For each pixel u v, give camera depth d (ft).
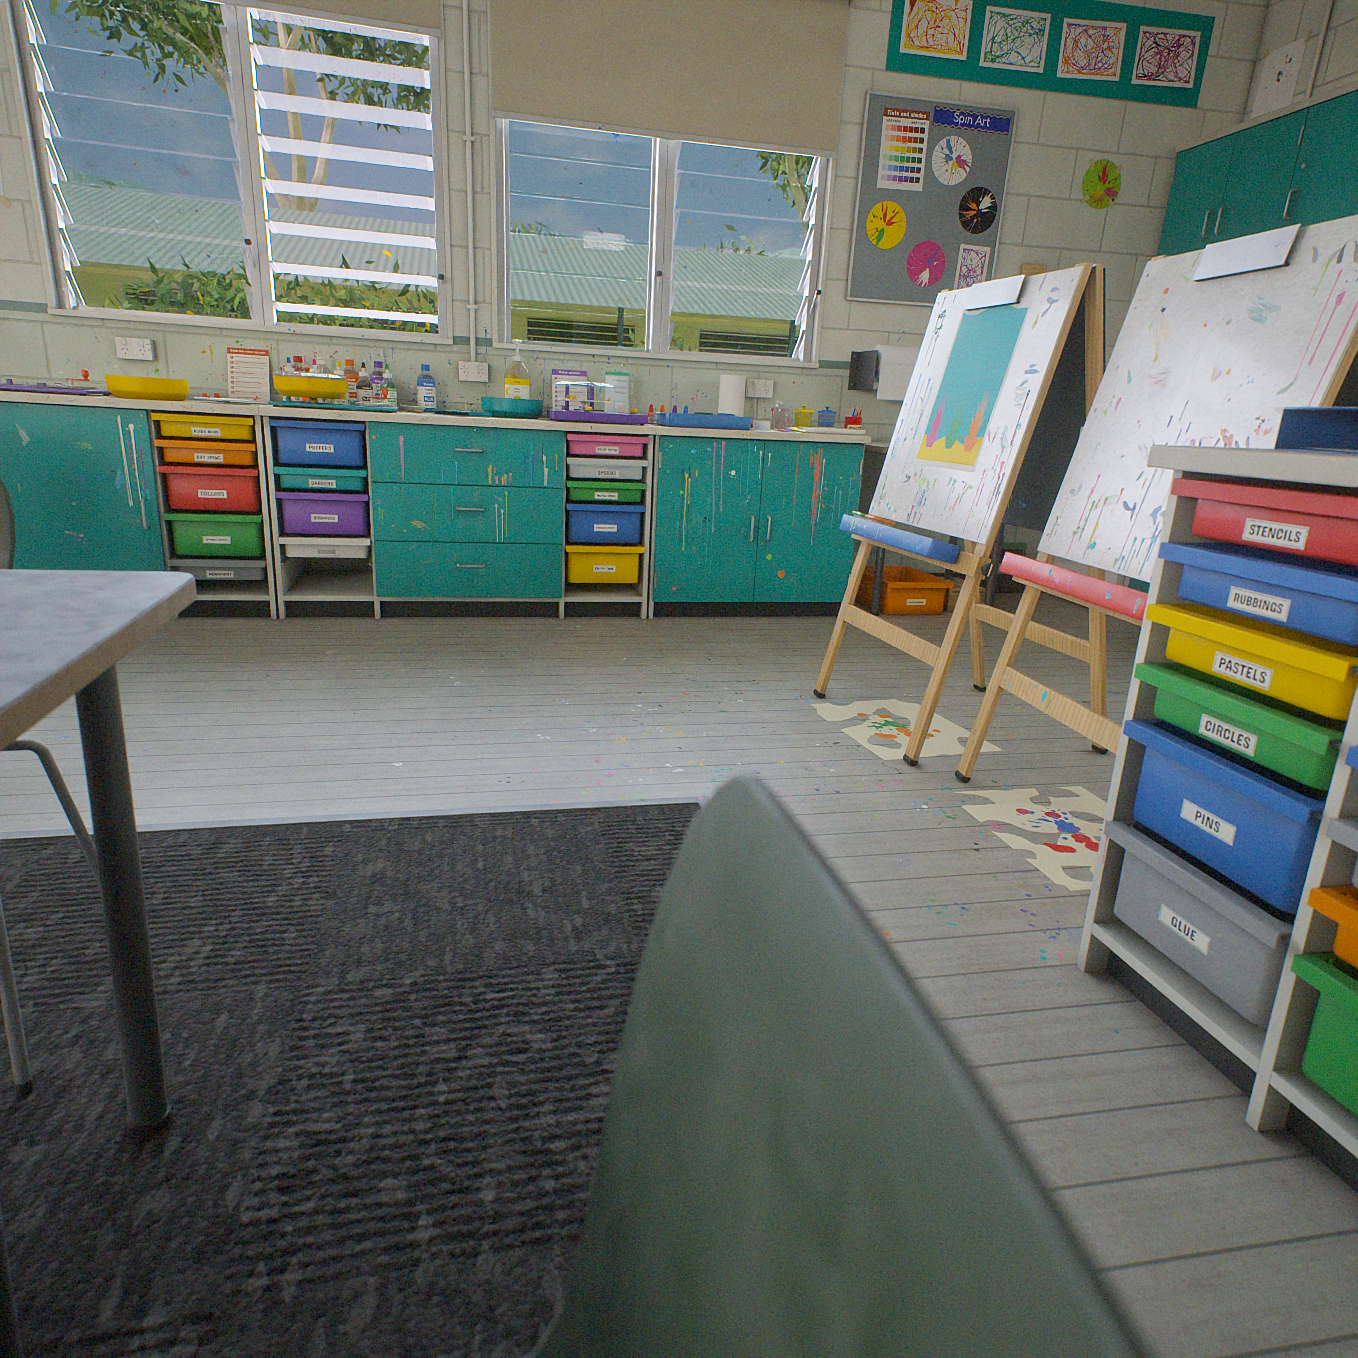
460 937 4.945
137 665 9.317
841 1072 0.785
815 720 8.696
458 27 11.669
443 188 12.094
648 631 11.770
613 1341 1.167
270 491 10.982
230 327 11.971
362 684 9.077
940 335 8.453
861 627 8.816
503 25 11.708
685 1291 0.987
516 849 5.928
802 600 12.808
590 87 12.103
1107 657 11.621
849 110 12.942
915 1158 0.661
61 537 10.594
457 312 12.555
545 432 11.419
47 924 4.913
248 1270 3.074
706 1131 1.015
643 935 5.044
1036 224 13.974
